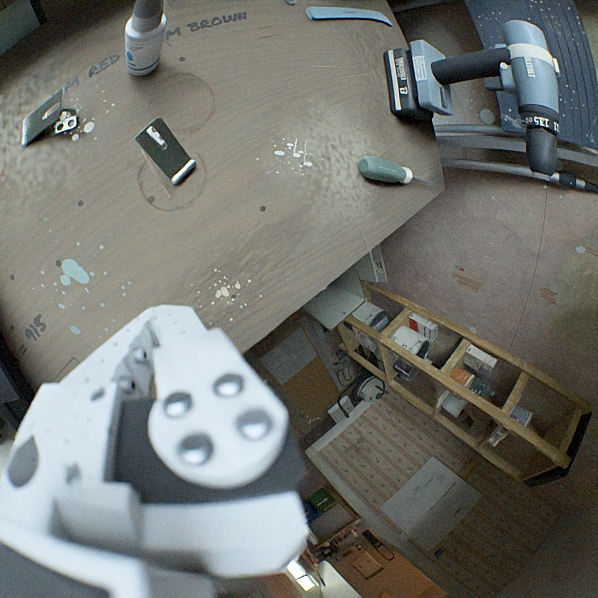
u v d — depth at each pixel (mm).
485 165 426
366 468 1810
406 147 322
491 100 329
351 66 219
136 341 76
